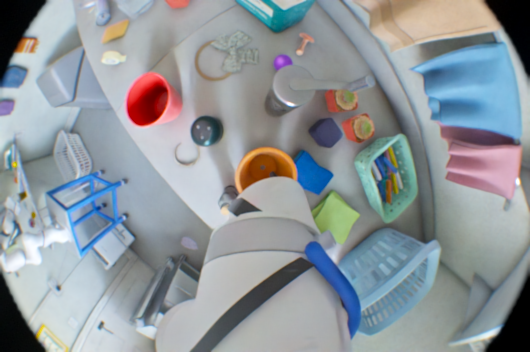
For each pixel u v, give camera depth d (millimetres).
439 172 316
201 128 284
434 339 181
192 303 72
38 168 588
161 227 1382
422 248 280
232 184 385
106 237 1029
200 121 282
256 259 61
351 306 51
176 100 271
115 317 703
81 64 410
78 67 399
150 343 769
